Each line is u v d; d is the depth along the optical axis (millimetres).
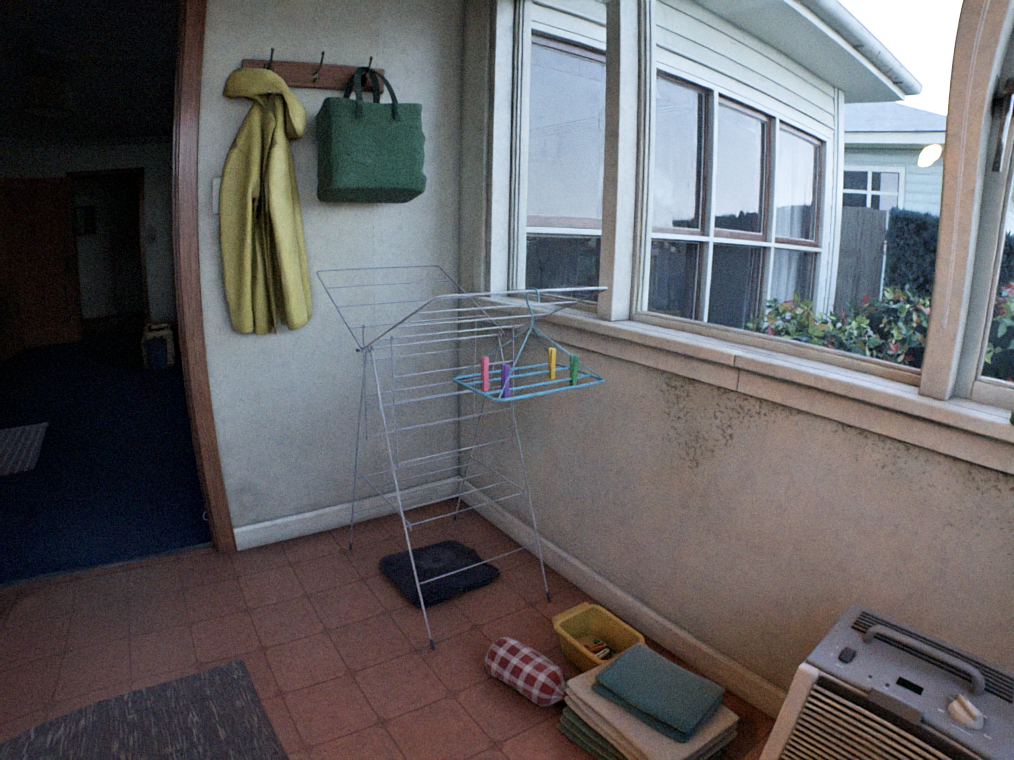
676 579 1410
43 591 1411
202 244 1571
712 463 1277
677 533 1392
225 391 1722
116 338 5697
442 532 2072
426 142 1934
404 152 1655
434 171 1982
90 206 6420
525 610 1629
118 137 5159
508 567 1858
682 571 1390
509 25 1747
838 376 967
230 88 1425
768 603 1170
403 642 1461
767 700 1159
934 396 827
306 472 1958
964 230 741
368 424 2066
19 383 3741
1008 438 688
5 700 1036
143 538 1823
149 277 5981
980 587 764
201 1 1333
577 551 1753
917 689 638
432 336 2142
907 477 881
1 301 3798
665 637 1442
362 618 1551
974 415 735
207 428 1694
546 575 1814
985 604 757
